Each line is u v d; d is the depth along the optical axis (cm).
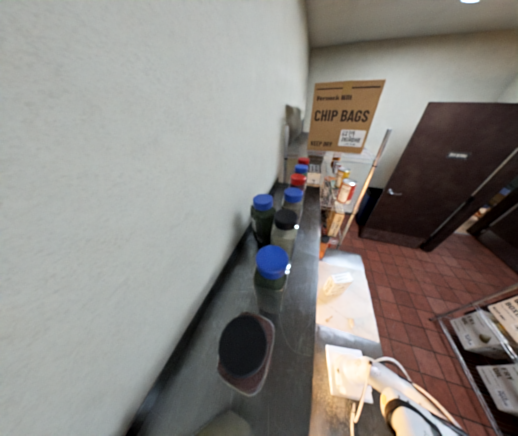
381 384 39.9
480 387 95.9
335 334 71.9
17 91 7.8
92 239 13.1
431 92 151.2
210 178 30.2
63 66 9.4
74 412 12.6
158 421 21.0
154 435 19.8
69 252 11.6
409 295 159.6
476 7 87.2
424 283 169.0
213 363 27.3
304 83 155.2
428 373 106.4
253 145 48.7
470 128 116.9
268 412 21.8
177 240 24.2
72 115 10.4
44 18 8.0
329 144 87.3
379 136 196.9
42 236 10.0
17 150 8.3
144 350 20.2
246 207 52.5
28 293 9.6
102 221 13.7
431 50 132.6
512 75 121.3
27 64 7.9
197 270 30.8
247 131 42.5
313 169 134.2
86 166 11.9
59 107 9.7
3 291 8.5
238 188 43.7
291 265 46.2
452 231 176.1
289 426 20.4
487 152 120.9
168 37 16.1
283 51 61.7
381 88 63.0
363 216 254.1
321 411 50.9
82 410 13.3
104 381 15.2
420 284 168.5
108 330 15.3
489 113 106.8
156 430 20.2
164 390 24.0
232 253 46.6
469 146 124.0
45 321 10.5
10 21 7.0
